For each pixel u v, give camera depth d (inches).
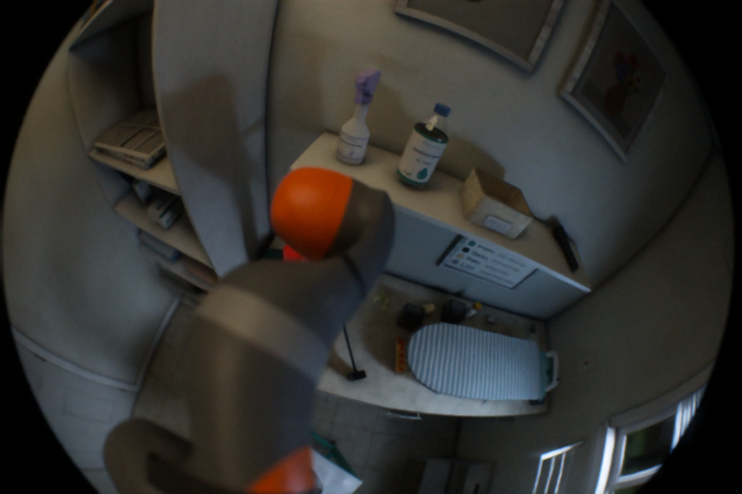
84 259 19.62
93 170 16.81
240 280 6.79
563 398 28.16
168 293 51.42
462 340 32.36
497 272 35.13
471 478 30.66
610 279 28.29
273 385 5.22
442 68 16.75
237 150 21.44
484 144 21.39
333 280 8.21
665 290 13.71
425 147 17.71
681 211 11.10
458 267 36.47
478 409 29.43
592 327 29.36
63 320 12.53
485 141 21.11
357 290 9.12
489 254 32.61
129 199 26.18
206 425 3.62
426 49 15.68
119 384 26.87
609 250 24.66
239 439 3.62
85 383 14.57
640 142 11.71
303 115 23.53
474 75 16.33
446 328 33.10
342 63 18.29
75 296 16.90
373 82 15.29
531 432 30.47
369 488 39.03
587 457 13.44
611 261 25.94
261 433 4.06
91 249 21.44
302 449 4.68
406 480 41.94
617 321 23.46
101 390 19.44
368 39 15.96
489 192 23.17
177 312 55.18
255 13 11.54
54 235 11.04
